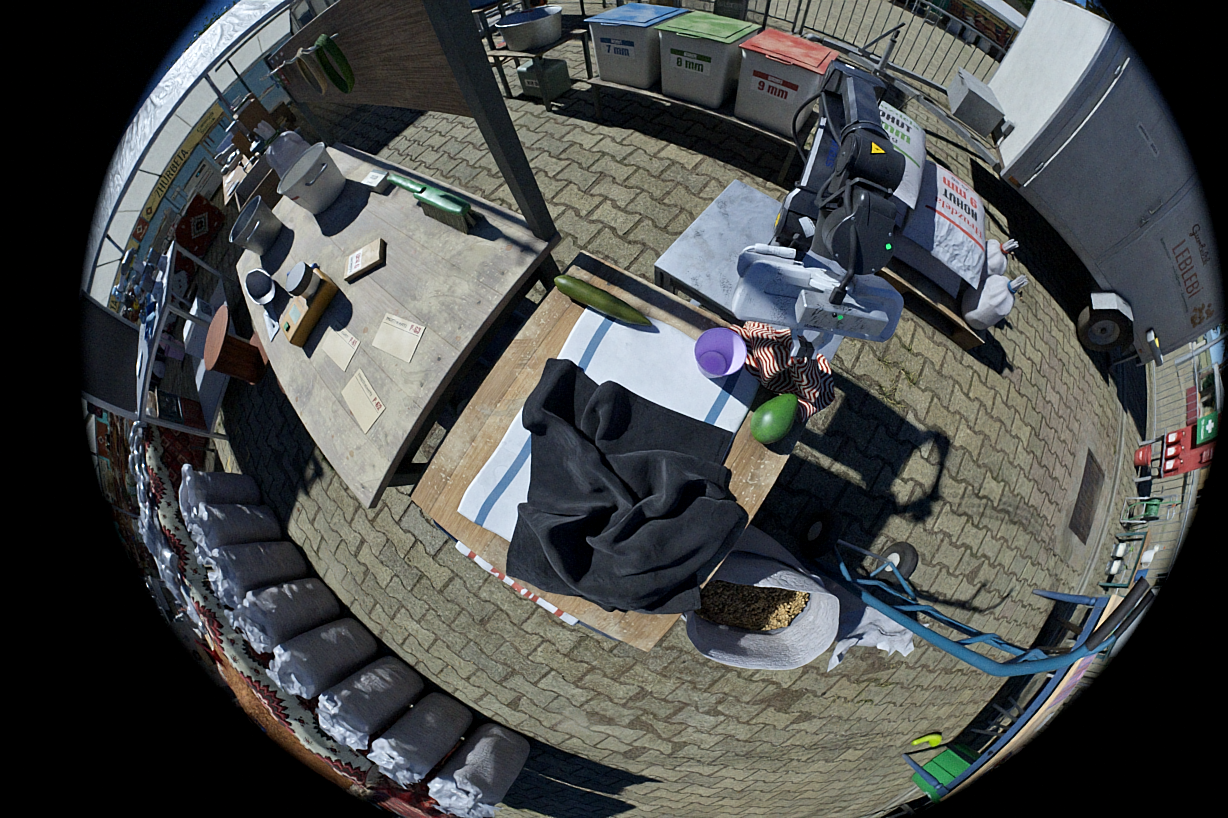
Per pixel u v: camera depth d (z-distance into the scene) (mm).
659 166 1650
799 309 307
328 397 471
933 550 1007
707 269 658
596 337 546
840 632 601
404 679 683
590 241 1498
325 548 988
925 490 1111
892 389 1258
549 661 901
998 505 1036
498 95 289
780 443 490
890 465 1160
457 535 440
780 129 1325
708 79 1249
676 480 426
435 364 493
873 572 963
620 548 389
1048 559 824
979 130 1300
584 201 1575
